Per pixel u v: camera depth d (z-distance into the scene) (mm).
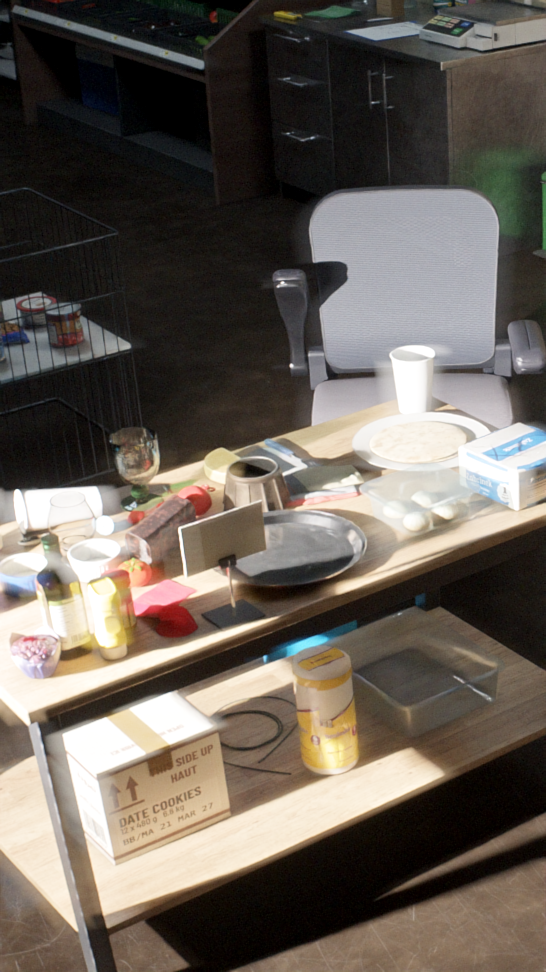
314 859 3333
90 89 8324
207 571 2943
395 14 6842
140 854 3031
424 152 6375
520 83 6352
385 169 6606
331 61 6645
